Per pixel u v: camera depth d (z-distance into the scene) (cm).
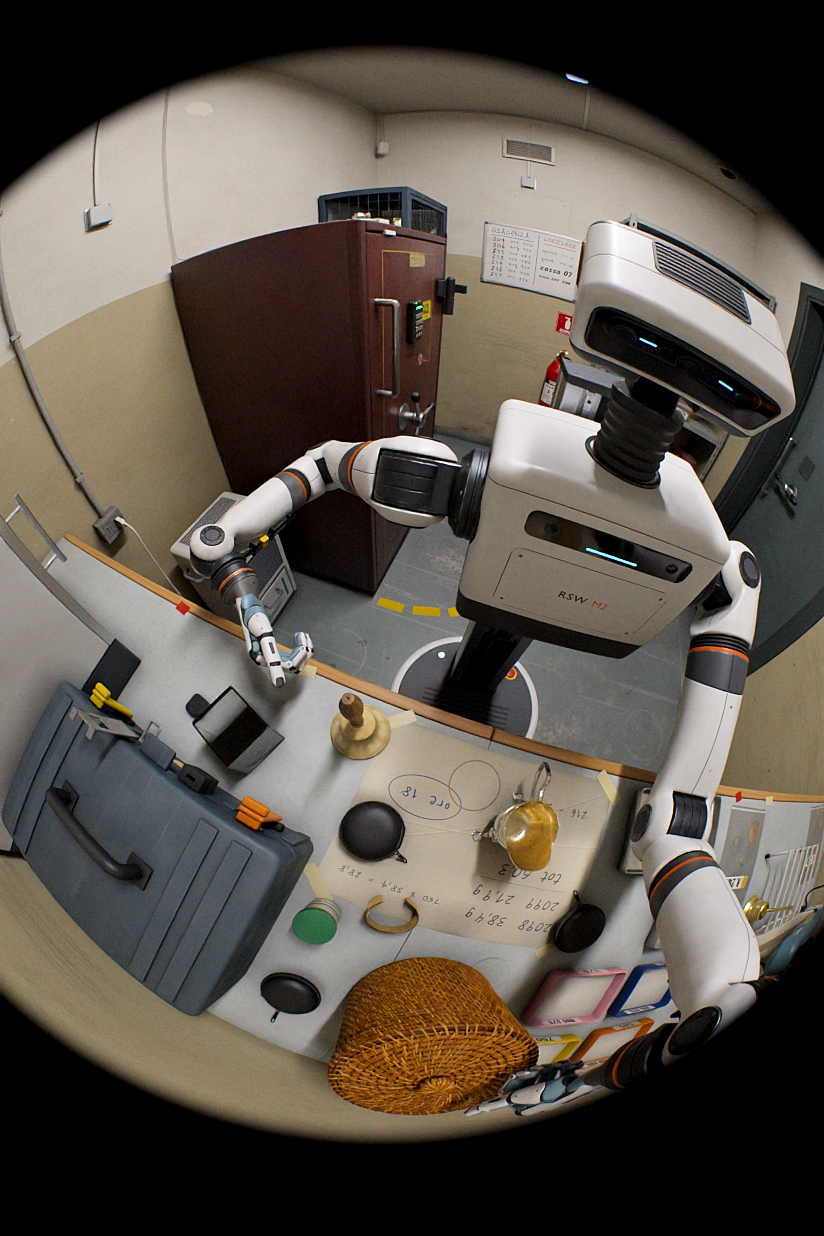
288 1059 12.0
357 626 158.7
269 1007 19.9
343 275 57.4
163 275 60.9
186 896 20.3
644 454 24.8
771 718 63.2
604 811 36.7
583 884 30.6
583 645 43.3
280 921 29.7
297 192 74.8
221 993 16.0
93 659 40.7
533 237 110.7
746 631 25.2
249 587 44.7
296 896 32.1
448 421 246.9
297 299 65.5
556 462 28.2
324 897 32.2
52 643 32.8
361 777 42.2
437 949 27.4
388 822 35.9
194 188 41.6
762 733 65.3
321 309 66.6
